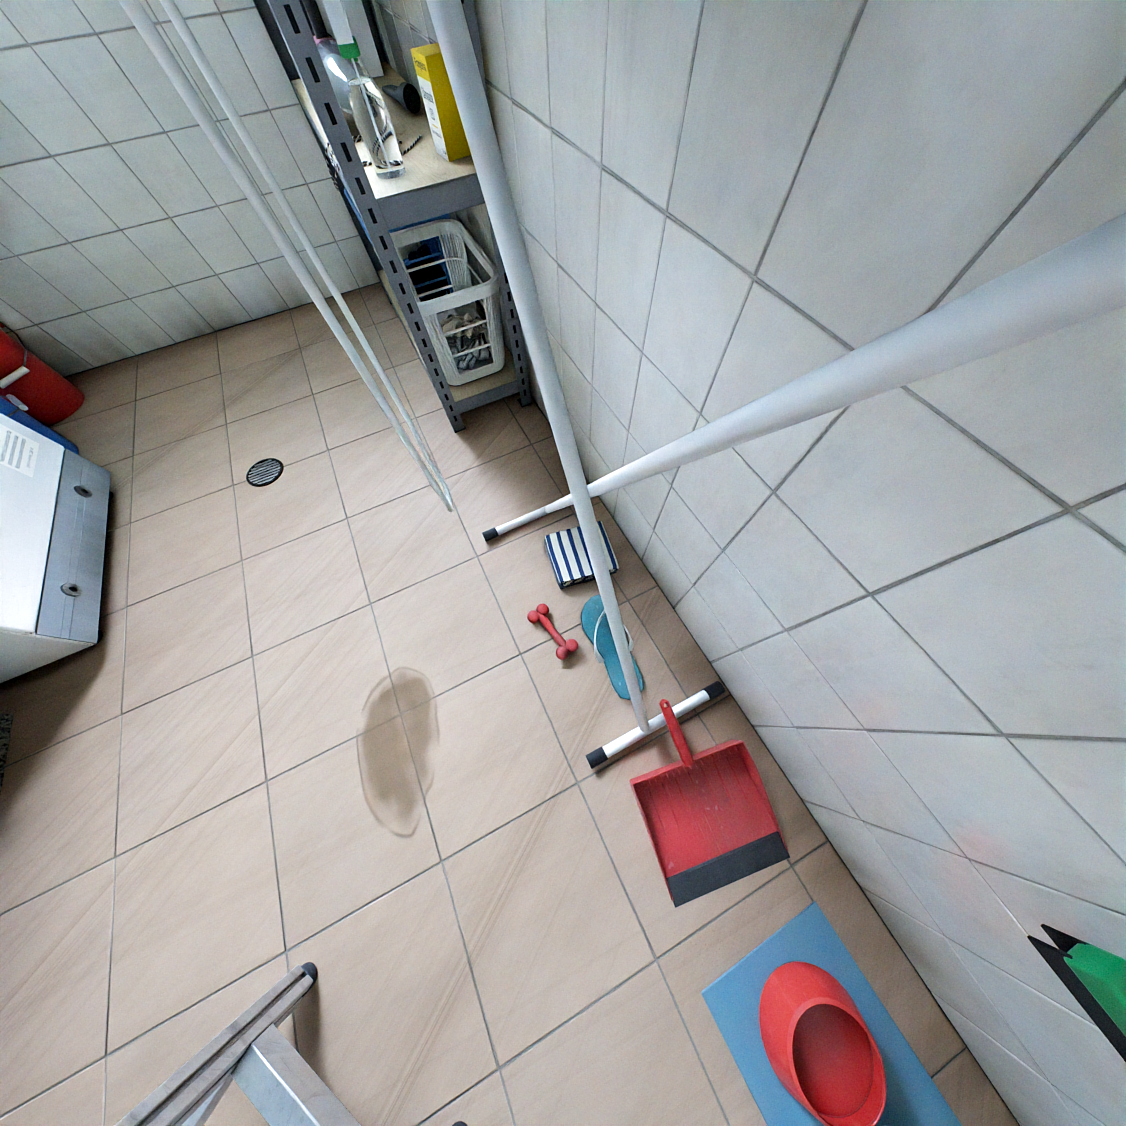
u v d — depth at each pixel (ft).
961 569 0.881
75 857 2.190
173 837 2.214
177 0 2.786
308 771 2.340
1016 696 0.892
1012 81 0.543
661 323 1.473
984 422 0.731
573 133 1.459
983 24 0.544
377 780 2.298
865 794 1.593
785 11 0.735
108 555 3.114
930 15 0.582
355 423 3.681
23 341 3.836
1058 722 0.837
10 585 2.331
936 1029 1.752
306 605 2.840
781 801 2.170
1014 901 1.146
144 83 2.994
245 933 2.007
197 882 2.113
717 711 2.397
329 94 1.654
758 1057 1.727
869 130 0.700
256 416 3.784
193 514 3.267
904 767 1.320
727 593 1.916
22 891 2.129
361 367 0.745
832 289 0.872
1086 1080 1.191
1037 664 0.825
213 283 4.114
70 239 3.450
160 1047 1.830
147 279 3.870
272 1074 1.466
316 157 3.708
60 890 2.124
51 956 1.998
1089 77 0.490
